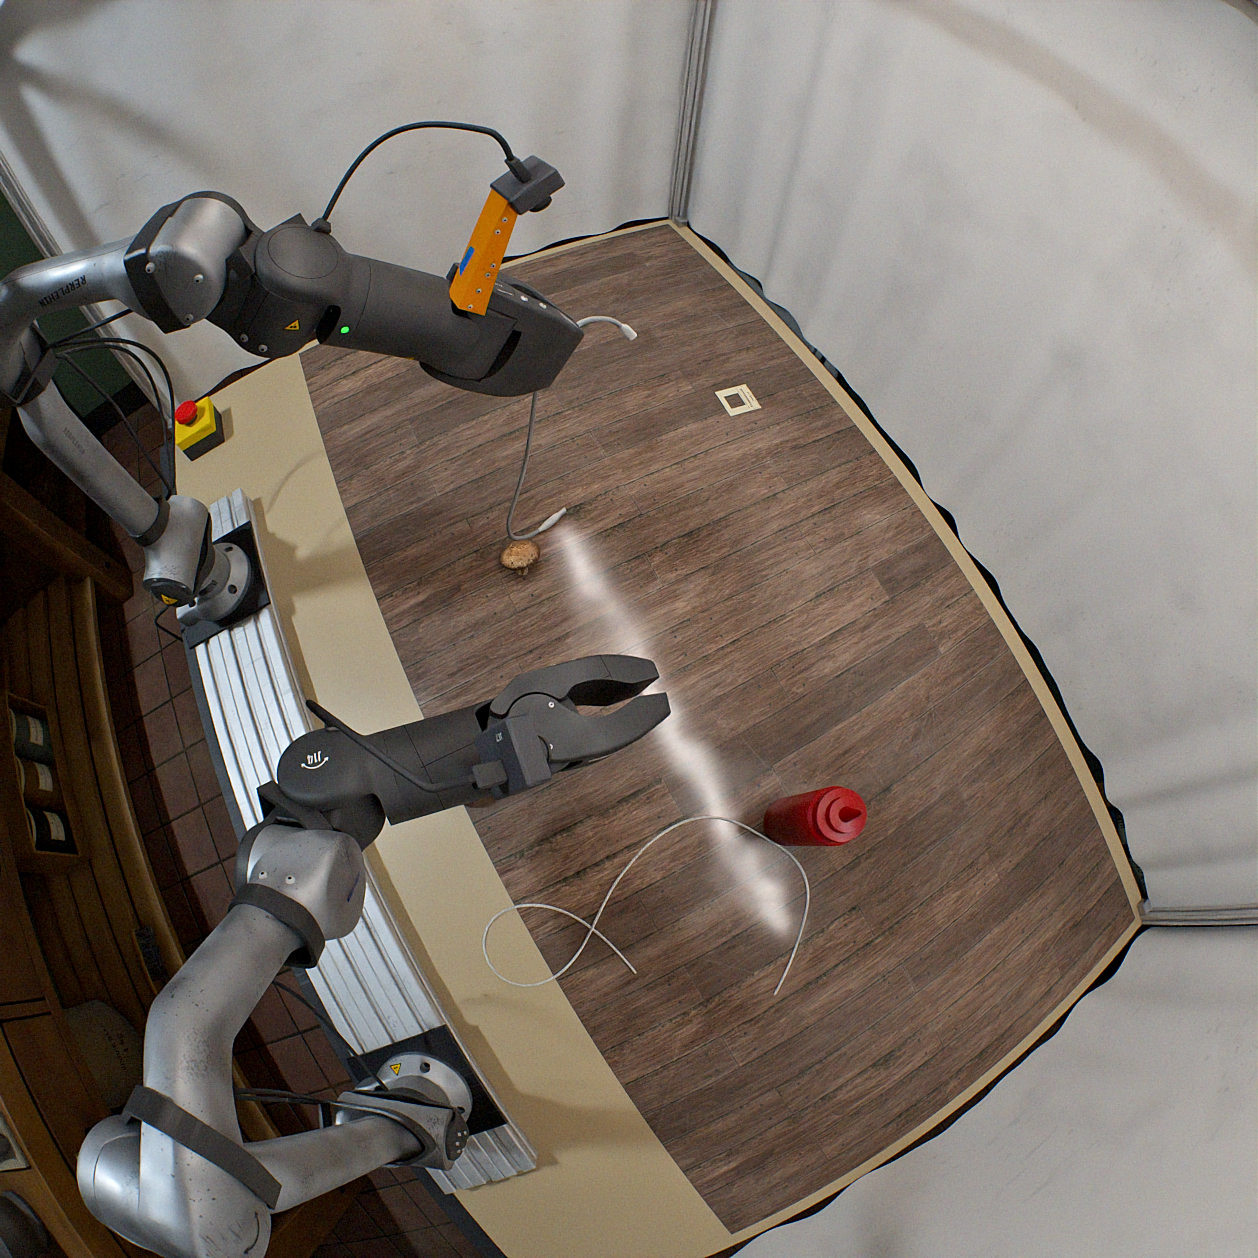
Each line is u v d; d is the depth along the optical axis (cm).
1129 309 38.9
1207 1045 30.7
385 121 58.9
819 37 48.9
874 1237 37.8
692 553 76.0
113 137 37.0
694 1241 46.6
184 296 25.1
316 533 75.1
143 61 30.4
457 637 71.1
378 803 39.1
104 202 43.5
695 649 71.9
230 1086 17.0
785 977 59.5
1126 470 48.8
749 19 54.6
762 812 65.8
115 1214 8.8
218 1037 17.9
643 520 77.2
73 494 138.9
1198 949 45.7
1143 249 33.4
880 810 66.2
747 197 81.9
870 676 71.6
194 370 78.0
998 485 68.3
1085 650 64.9
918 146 50.0
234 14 32.6
